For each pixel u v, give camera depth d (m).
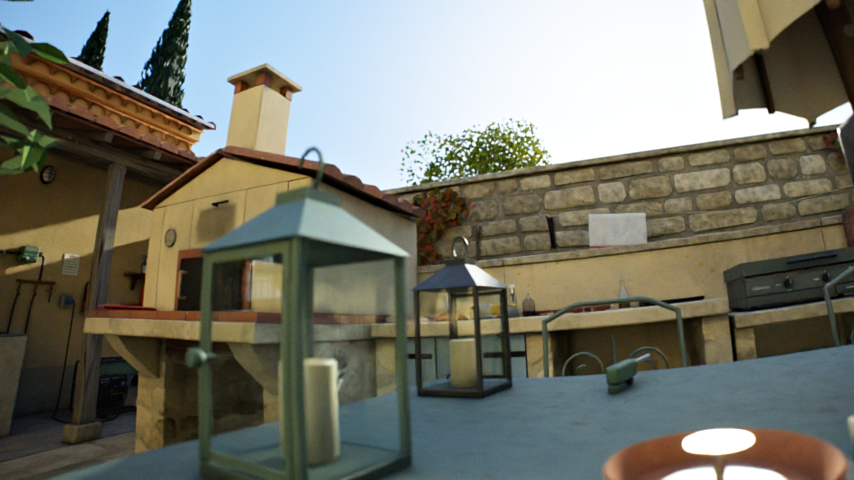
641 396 0.611
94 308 2.768
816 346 2.095
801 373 0.577
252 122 2.380
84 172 3.959
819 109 0.656
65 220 3.719
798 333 2.145
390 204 2.607
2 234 3.200
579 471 0.325
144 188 4.667
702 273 2.399
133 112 4.364
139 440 1.974
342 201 2.231
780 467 0.252
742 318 1.742
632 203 3.936
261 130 2.389
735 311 2.222
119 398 3.409
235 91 2.506
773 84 0.674
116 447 2.448
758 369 0.681
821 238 2.226
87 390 2.612
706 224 3.678
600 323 1.897
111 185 3.037
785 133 3.602
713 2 0.657
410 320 2.369
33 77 3.440
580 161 4.128
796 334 2.147
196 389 2.192
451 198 4.371
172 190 2.343
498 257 4.184
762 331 2.213
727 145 3.771
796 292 1.793
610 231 3.643
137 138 3.089
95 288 2.801
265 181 2.097
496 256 4.193
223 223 2.124
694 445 0.248
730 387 0.576
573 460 0.355
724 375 0.682
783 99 0.669
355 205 2.340
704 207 3.717
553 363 1.976
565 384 0.807
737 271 1.964
